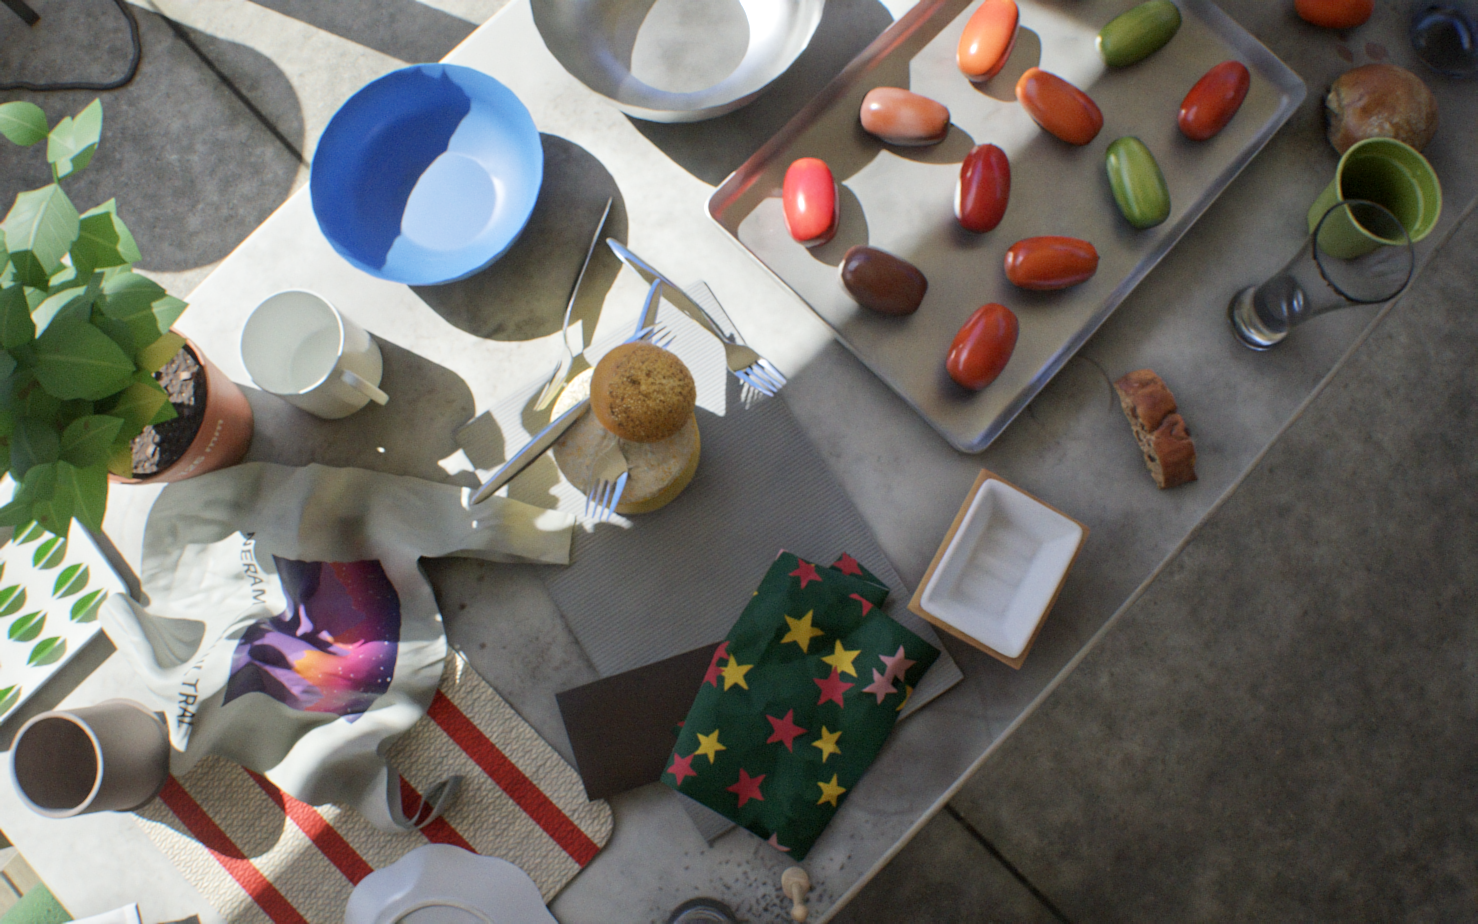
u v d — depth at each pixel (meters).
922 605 0.813
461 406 0.885
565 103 0.923
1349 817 1.562
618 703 0.835
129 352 0.621
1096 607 0.859
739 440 0.875
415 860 0.824
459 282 0.900
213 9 1.765
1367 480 1.636
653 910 0.827
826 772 0.827
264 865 0.829
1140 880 1.553
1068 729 1.586
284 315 0.839
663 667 0.839
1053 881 1.554
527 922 0.812
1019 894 1.552
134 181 1.721
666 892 0.829
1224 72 0.882
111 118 1.738
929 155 0.912
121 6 1.756
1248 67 0.922
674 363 0.772
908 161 0.911
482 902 0.809
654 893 0.829
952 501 0.872
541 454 0.785
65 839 0.835
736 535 0.864
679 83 0.919
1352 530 1.625
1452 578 1.613
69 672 0.855
